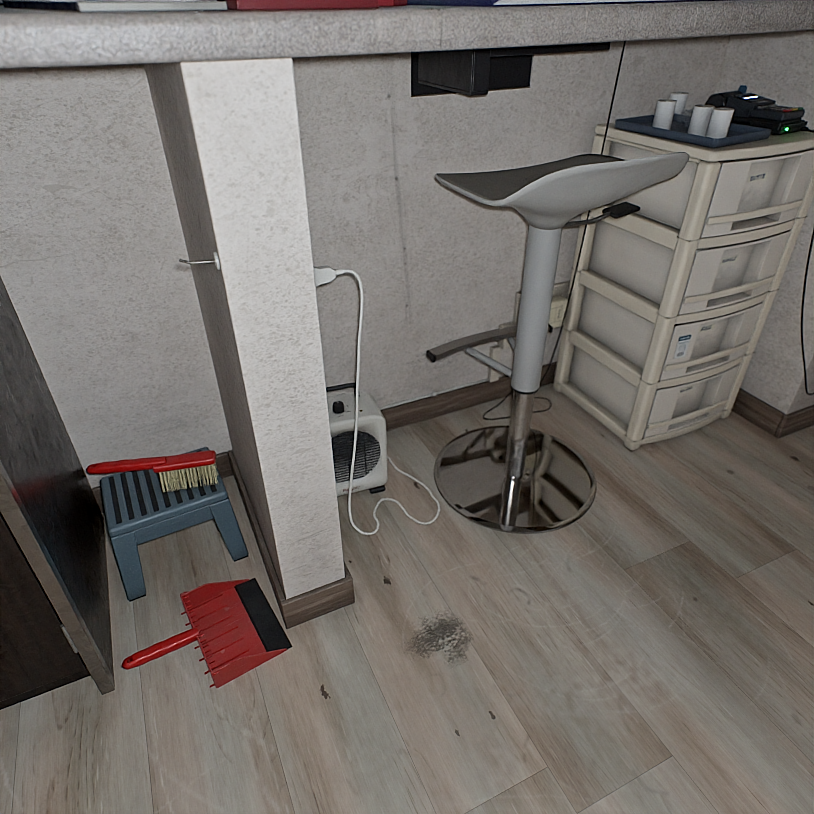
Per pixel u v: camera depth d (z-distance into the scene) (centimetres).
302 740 98.0
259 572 126.5
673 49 144.1
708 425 168.4
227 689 105.3
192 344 130.3
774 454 157.6
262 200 72.2
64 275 112.5
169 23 56.4
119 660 110.1
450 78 108.0
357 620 116.5
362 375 154.7
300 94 113.7
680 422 162.1
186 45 57.7
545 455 155.8
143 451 138.8
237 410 106.0
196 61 62.1
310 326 84.0
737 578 124.4
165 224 115.3
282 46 61.2
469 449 158.2
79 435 130.1
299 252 77.6
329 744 97.4
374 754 96.1
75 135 102.1
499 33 70.1
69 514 107.0
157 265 118.6
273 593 122.0
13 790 92.6
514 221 150.1
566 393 178.5
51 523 93.6
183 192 94.7
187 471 120.9
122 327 122.0
